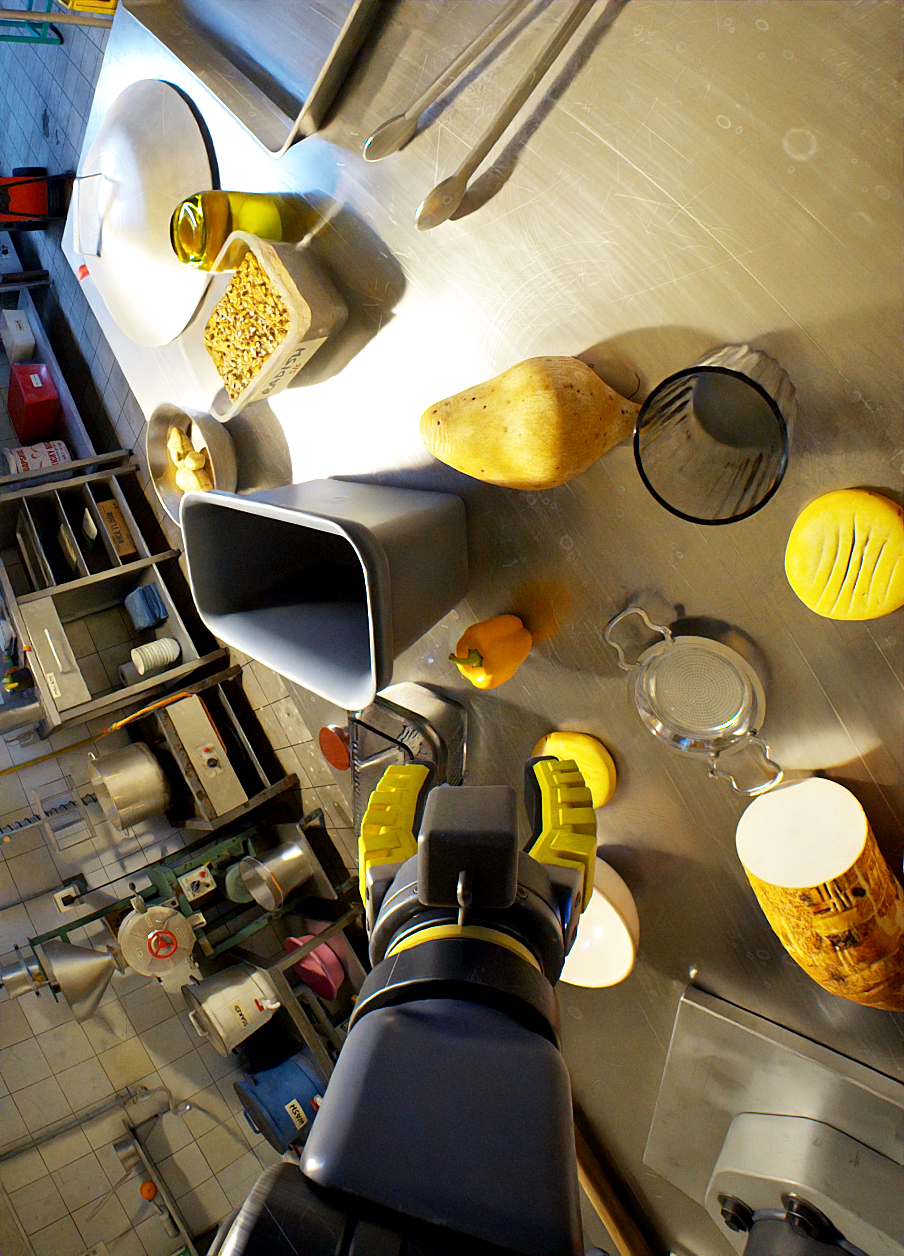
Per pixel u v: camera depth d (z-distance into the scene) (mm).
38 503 2723
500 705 373
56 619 2253
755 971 173
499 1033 58
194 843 2007
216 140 583
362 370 465
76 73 2850
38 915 1873
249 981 1613
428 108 361
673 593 258
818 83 156
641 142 243
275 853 1849
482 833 95
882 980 94
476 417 296
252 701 2294
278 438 578
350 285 461
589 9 236
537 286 320
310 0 428
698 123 213
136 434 2870
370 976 87
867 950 103
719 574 233
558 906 95
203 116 595
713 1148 149
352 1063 58
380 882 121
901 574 142
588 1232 212
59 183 3186
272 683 2137
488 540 377
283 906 1845
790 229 185
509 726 365
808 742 179
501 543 367
